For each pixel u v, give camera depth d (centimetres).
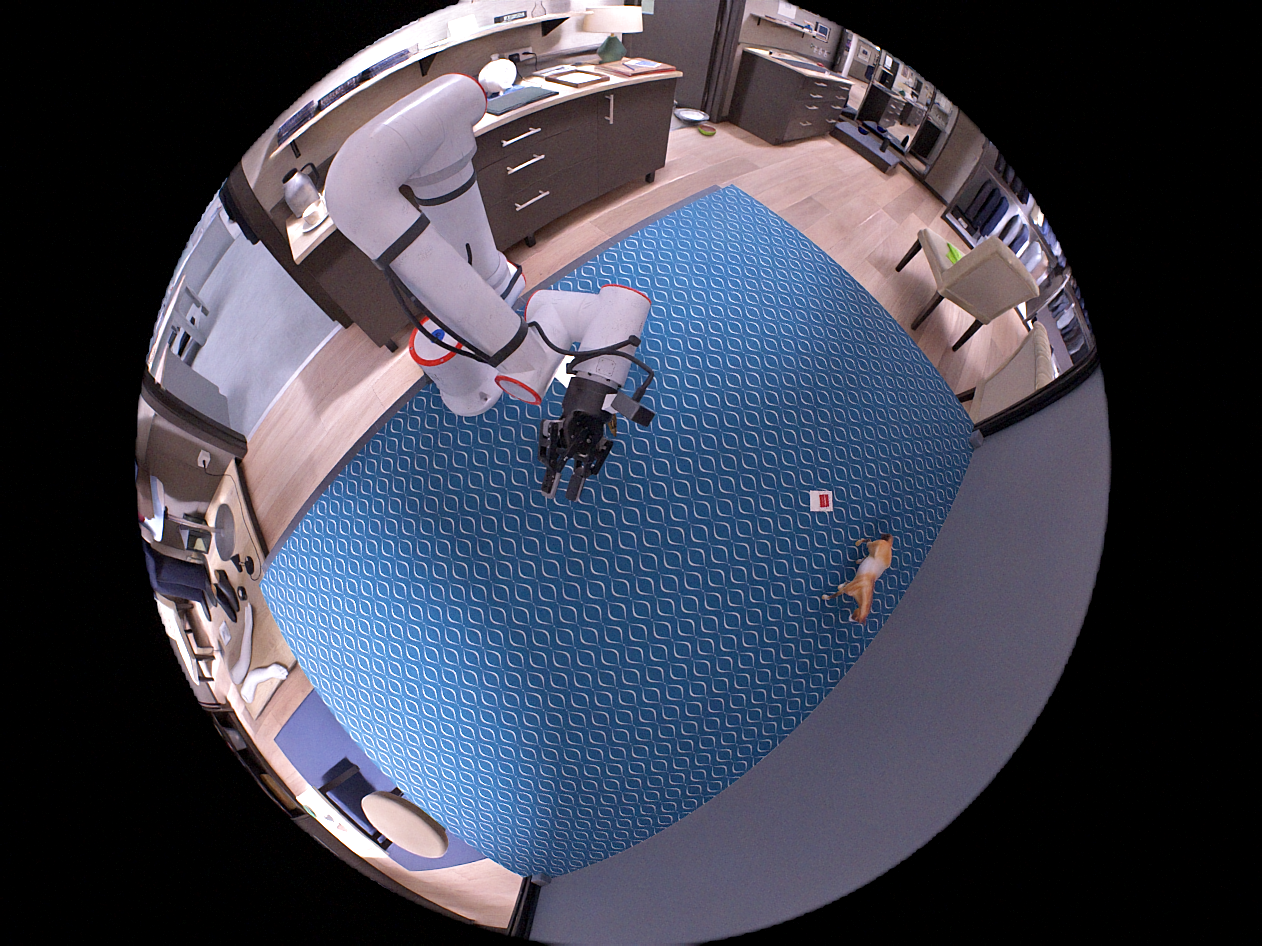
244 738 82.2
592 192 162.4
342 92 40.3
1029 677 18.7
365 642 66.9
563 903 37.0
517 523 74.8
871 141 217.7
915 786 25.0
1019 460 55.9
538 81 101.7
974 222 183.0
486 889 89.6
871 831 22.7
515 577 72.4
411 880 77.6
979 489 69.1
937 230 208.9
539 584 72.2
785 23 89.0
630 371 82.8
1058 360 181.7
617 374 53.4
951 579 59.4
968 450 82.3
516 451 78.1
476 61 80.5
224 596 112.7
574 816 59.2
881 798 28.8
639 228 93.6
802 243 95.3
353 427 151.0
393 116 21.6
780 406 82.2
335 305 145.0
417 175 33.0
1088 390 24.9
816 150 219.0
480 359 49.8
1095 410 20.4
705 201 97.4
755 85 167.0
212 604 108.1
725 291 89.0
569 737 64.8
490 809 58.3
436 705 64.8
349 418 151.9
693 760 63.9
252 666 107.5
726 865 35.9
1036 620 25.8
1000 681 26.1
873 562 63.1
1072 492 28.7
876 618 71.6
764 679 68.6
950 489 79.3
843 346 87.0
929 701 39.6
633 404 49.2
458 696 65.7
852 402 83.4
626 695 67.5
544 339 51.9
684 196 188.5
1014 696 19.7
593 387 52.5
